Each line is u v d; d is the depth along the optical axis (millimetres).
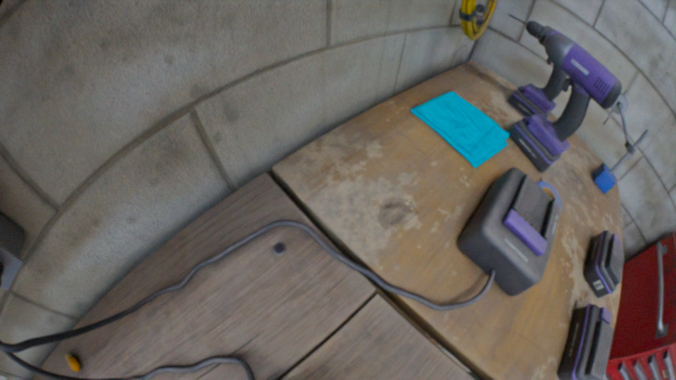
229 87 224
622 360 203
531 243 210
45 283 105
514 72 591
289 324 219
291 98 303
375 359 202
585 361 133
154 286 219
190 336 195
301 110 333
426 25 389
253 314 221
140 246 242
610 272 194
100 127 128
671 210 214
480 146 387
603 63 308
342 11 248
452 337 214
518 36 500
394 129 396
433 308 227
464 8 310
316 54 279
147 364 161
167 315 203
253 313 221
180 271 236
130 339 172
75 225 140
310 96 326
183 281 224
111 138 144
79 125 107
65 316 143
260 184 316
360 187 322
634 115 285
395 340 214
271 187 314
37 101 55
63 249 130
